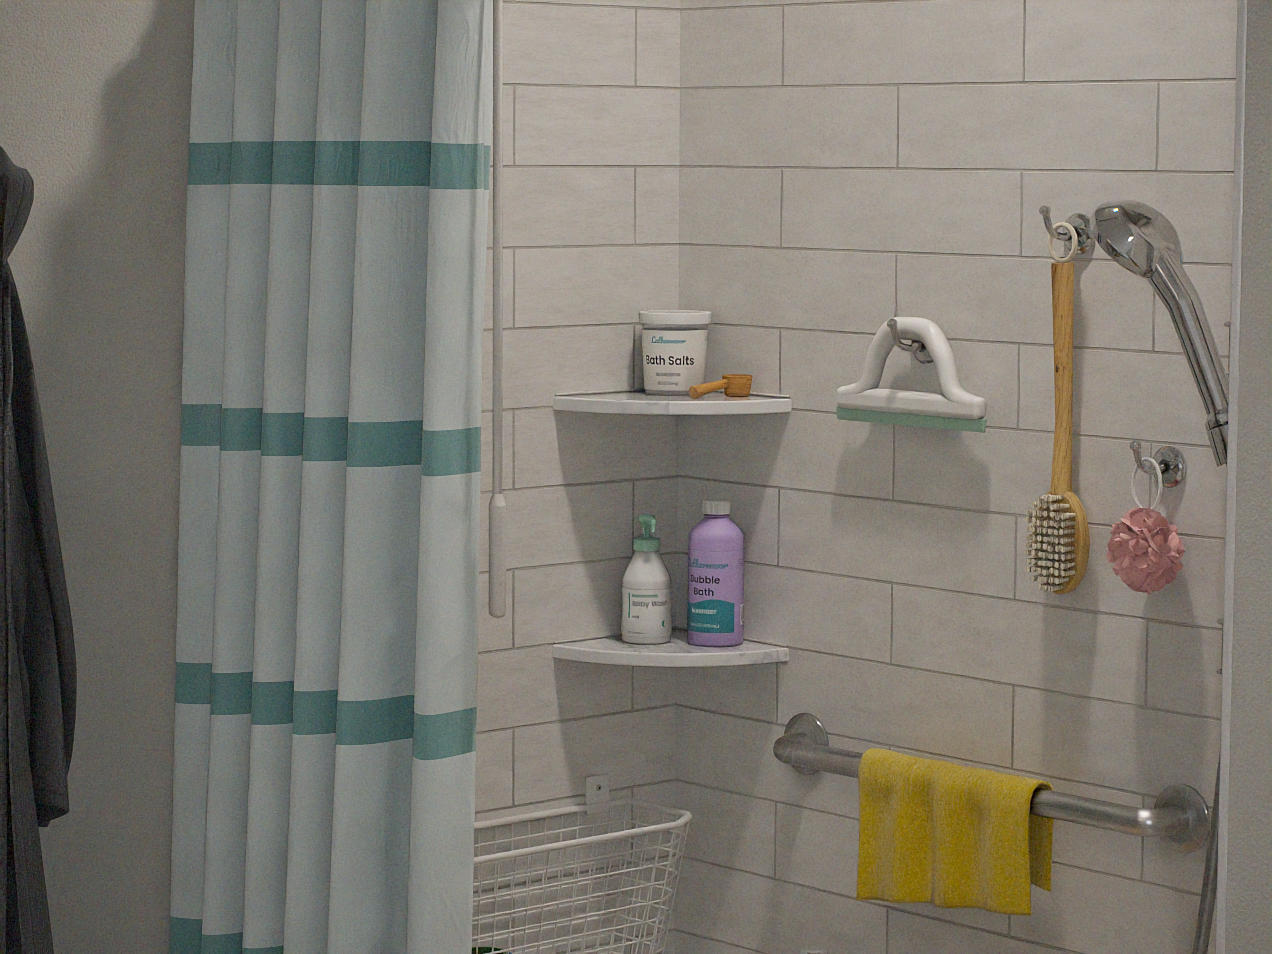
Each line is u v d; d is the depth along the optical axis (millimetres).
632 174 4211
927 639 3981
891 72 3966
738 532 4166
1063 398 3751
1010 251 3839
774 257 4140
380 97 3453
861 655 4068
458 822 3464
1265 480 2647
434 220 3389
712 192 4219
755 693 4218
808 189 4087
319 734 3561
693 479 4282
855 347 4042
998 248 3853
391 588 3505
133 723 3780
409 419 3505
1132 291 3704
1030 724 3863
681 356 4161
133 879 3797
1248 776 2679
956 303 3909
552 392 4150
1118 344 3724
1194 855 3688
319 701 3558
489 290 4069
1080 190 3753
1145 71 3670
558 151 4125
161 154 3744
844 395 4005
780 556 4167
